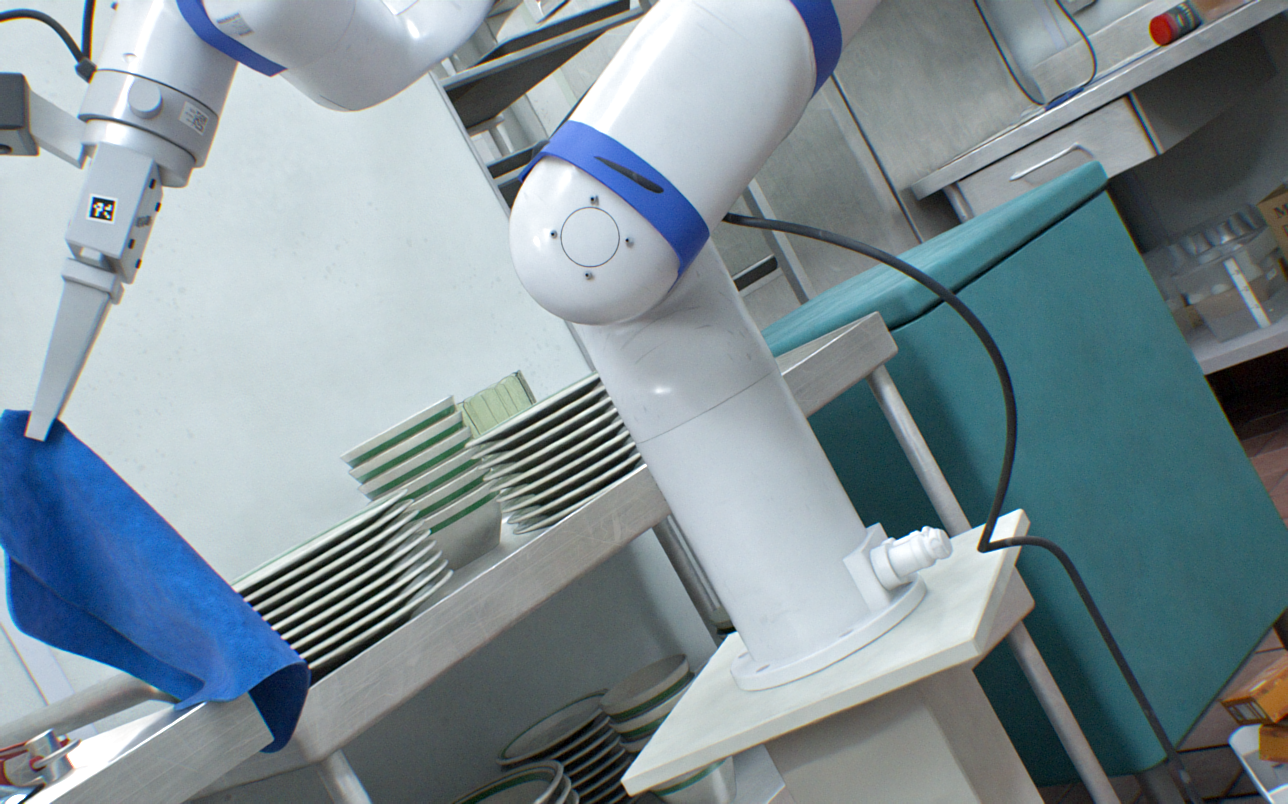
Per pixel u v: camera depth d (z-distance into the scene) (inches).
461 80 98.61
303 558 57.02
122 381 71.71
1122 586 79.93
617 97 33.13
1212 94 147.10
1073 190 87.16
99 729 66.93
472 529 69.12
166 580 37.30
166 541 37.46
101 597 39.04
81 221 37.19
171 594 37.32
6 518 36.79
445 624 53.40
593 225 33.24
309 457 76.22
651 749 37.33
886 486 81.11
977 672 82.14
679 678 63.70
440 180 85.58
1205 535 85.47
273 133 80.10
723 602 38.08
